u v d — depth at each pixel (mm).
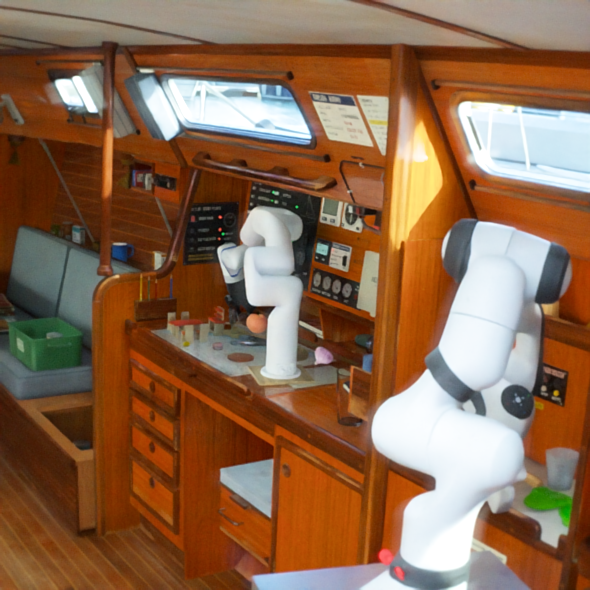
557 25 1559
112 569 3549
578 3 1338
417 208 2301
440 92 2214
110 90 3444
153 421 3547
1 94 4863
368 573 1790
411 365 2376
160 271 3709
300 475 2752
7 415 4438
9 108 4851
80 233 5376
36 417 4149
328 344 3515
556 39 1708
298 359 3335
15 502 4041
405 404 1538
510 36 1783
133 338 3626
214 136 3354
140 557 3658
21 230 5608
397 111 2202
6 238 5645
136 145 4027
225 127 3261
